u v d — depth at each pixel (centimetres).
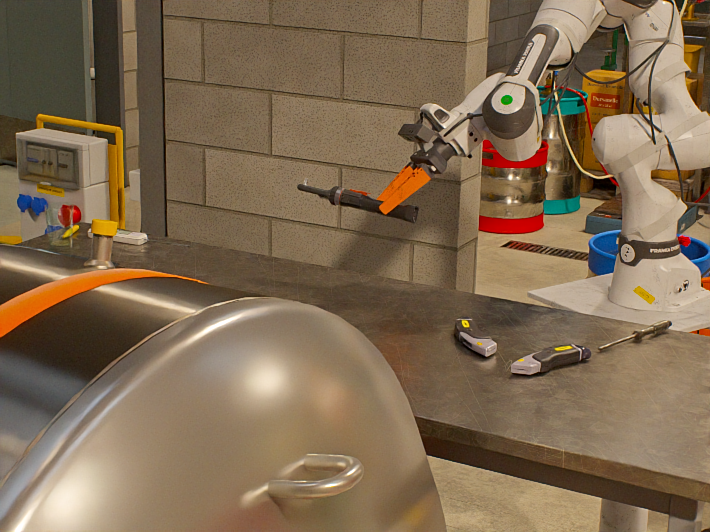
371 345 167.7
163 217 455.8
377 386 161.0
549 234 645.1
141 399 126.2
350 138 410.0
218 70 426.9
